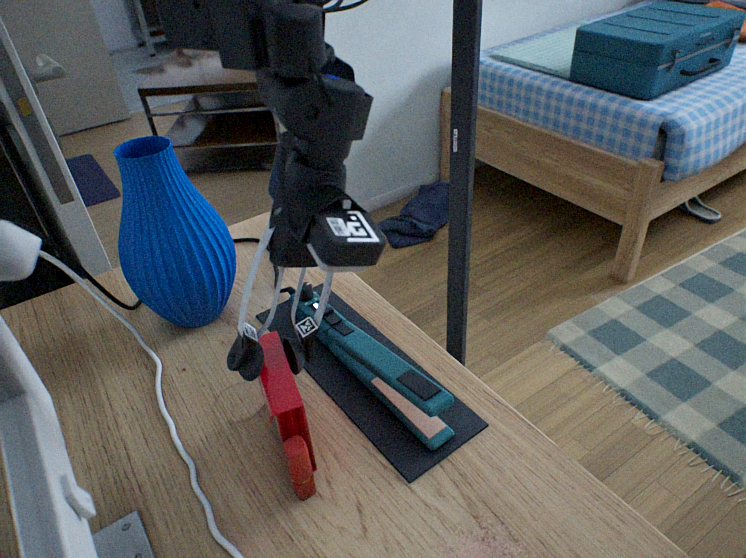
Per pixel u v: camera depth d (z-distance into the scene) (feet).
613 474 4.521
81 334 2.516
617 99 5.856
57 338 2.506
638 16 6.226
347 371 2.213
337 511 1.757
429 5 7.049
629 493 4.387
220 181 9.141
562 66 6.742
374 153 7.641
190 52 9.962
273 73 1.462
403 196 8.281
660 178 5.669
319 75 1.344
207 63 9.362
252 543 1.696
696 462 4.566
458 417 2.000
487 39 7.845
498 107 7.124
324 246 1.395
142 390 2.221
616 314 5.983
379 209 8.094
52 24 10.197
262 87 1.561
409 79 7.399
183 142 9.142
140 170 2.050
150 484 1.882
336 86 1.404
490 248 7.129
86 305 2.683
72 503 1.273
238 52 1.357
